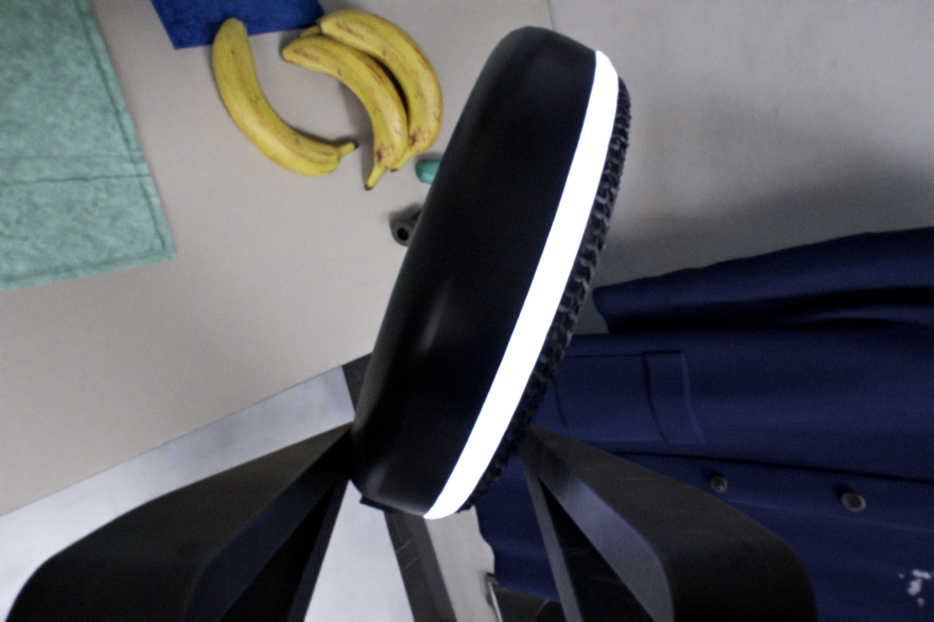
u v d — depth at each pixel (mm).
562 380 838
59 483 340
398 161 523
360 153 552
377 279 552
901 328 563
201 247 422
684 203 861
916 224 692
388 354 93
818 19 693
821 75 708
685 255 884
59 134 358
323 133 520
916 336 550
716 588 67
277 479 95
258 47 477
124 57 395
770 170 774
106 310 369
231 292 436
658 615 70
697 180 839
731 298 666
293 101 499
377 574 600
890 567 645
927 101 654
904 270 535
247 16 457
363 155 555
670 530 76
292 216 485
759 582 68
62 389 346
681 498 88
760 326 660
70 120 363
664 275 717
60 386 345
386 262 563
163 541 70
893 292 583
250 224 454
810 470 669
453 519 1472
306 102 509
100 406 360
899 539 627
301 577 103
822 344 598
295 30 509
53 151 354
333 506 121
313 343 488
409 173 602
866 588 668
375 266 552
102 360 364
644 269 934
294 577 103
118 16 395
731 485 732
